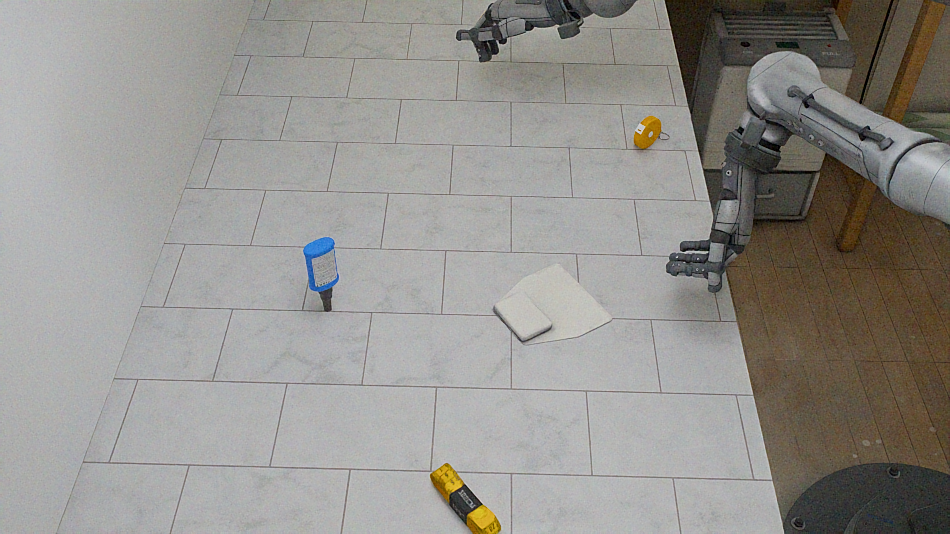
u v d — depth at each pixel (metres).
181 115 1.370
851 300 2.346
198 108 1.450
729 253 1.132
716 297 1.253
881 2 2.581
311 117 1.520
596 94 1.576
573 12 1.398
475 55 1.653
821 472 1.996
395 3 1.774
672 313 1.232
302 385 1.141
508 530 1.009
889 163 0.905
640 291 1.259
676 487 1.049
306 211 1.361
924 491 1.799
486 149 1.468
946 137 2.717
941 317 2.311
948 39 2.651
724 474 1.061
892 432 2.069
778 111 1.065
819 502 1.888
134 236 1.200
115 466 1.058
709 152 2.381
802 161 2.397
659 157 1.460
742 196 1.112
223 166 1.430
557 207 1.375
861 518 1.757
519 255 1.304
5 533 0.892
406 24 1.722
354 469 1.059
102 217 1.098
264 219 1.348
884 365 2.202
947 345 2.247
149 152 1.245
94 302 1.082
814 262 2.439
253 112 1.527
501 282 1.267
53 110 0.968
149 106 1.241
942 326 2.290
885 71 2.723
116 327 1.148
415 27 1.715
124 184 1.162
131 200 1.186
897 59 2.696
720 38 2.247
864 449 2.037
